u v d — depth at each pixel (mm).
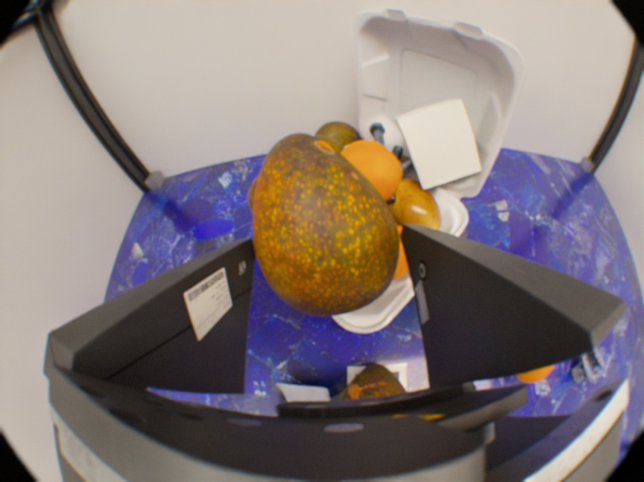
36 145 133
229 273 82
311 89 331
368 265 88
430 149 220
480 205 319
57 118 169
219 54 256
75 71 152
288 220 81
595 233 230
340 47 261
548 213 284
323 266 84
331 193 82
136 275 353
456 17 177
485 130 192
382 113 313
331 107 363
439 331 64
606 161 229
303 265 84
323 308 97
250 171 438
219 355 64
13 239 102
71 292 244
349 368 237
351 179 86
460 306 51
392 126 319
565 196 293
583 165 312
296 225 81
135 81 253
